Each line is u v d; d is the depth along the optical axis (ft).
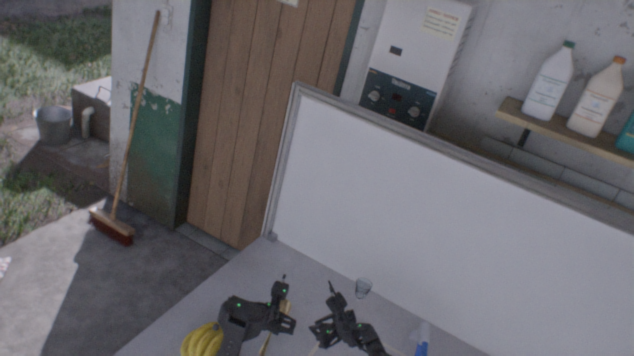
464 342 5.861
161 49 9.012
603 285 4.896
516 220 5.071
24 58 15.882
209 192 10.247
